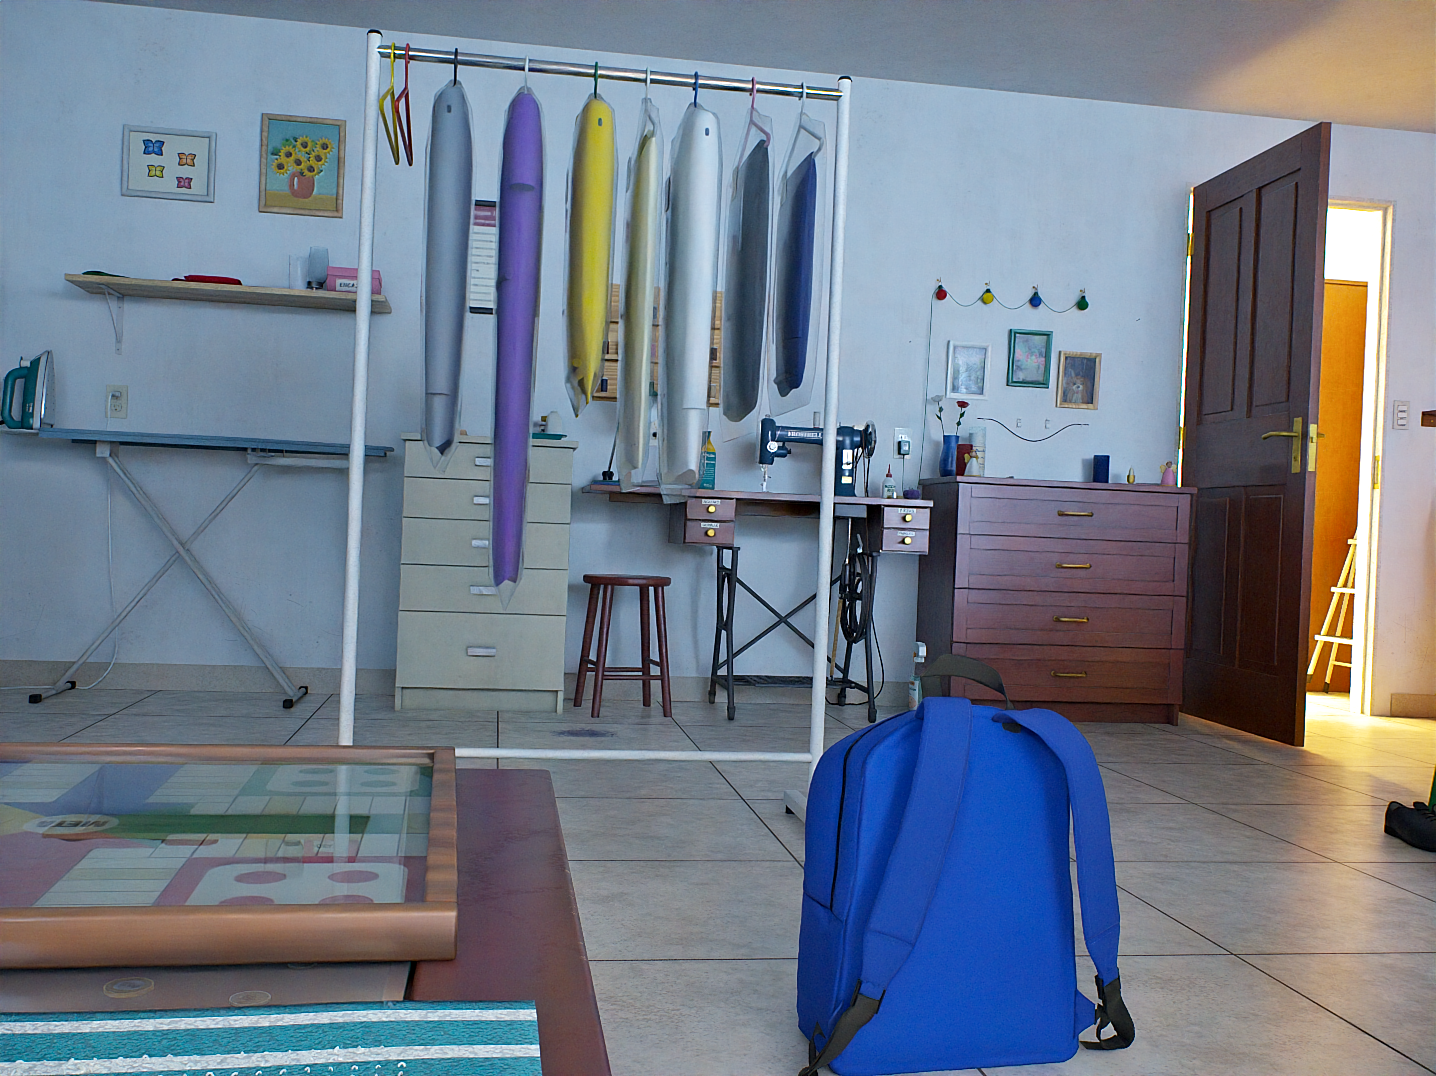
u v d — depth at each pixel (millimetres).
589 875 2377
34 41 4462
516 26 4555
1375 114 5087
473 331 4701
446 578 4280
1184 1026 1751
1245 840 2894
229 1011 490
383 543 4659
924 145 4954
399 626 4258
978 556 4581
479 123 4696
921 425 4963
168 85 4531
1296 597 4295
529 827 825
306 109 4603
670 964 1912
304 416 4613
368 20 4557
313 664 4626
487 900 663
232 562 4580
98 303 4503
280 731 3788
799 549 4895
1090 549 4637
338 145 4605
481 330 4705
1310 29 4290
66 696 4294
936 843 1489
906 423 4954
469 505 4289
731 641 4464
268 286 4589
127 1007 729
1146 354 5102
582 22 4493
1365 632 5301
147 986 755
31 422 4231
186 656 4559
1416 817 2921
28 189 4464
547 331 4741
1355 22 4218
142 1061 444
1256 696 4511
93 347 4502
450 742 3724
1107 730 4526
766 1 4249
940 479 4706
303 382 4611
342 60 4621
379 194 4645
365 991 769
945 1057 1568
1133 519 4669
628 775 3344
